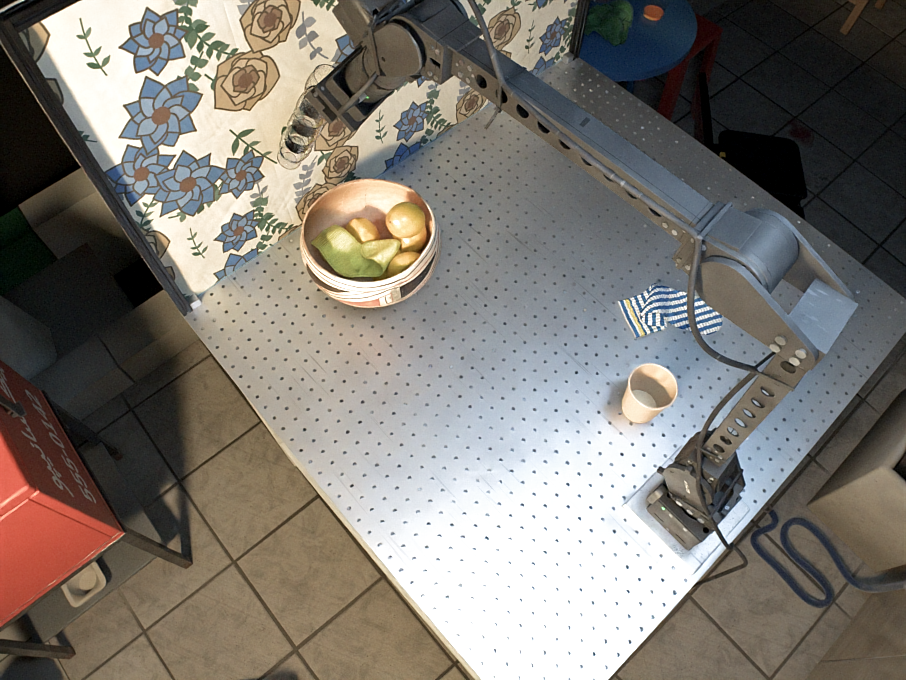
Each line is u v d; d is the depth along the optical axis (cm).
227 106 94.2
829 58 289.1
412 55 64.9
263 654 174.2
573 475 105.0
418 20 63.6
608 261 123.8
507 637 94.9
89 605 164.4
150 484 195.0
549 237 126.2
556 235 126.4
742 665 174.0
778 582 184.1
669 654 175.4
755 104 273.0
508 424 108.8
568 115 61.6
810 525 189.6
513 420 109.1
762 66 284.4
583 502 103.0
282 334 115.9
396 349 114.8
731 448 78.1
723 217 56.8
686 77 279.4
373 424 108.5
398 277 105.6
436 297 119.7
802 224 128.9
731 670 173.4
